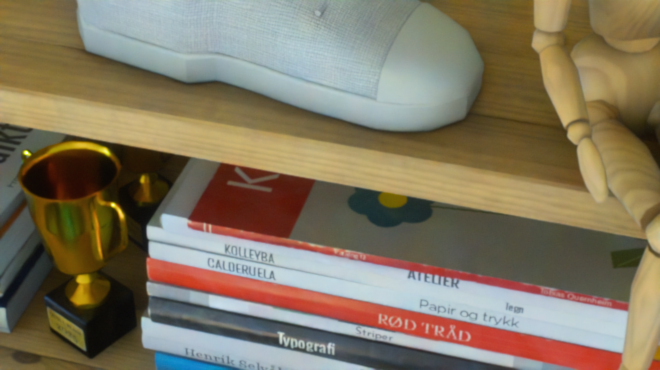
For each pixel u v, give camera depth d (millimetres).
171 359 586
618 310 491
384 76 432
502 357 527
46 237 569
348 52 436
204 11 451
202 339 571
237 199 534
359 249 508
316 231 517
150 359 613
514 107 456
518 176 423
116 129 460
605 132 416
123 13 464
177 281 555
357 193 538
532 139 440
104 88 464
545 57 399
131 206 670
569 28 503
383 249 508
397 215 526
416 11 455
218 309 557
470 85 441
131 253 678
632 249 510
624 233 423
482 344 524
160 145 459
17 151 644
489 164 428
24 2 516
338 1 447
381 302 528
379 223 522
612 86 423
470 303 513
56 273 664
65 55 482
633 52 420
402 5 457
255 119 448
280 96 454
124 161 646
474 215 527
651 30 413
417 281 514
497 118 450
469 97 446
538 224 522
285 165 448
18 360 612
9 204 609
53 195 592
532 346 517
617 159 405
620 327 497
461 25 504
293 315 546
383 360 543
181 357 585
